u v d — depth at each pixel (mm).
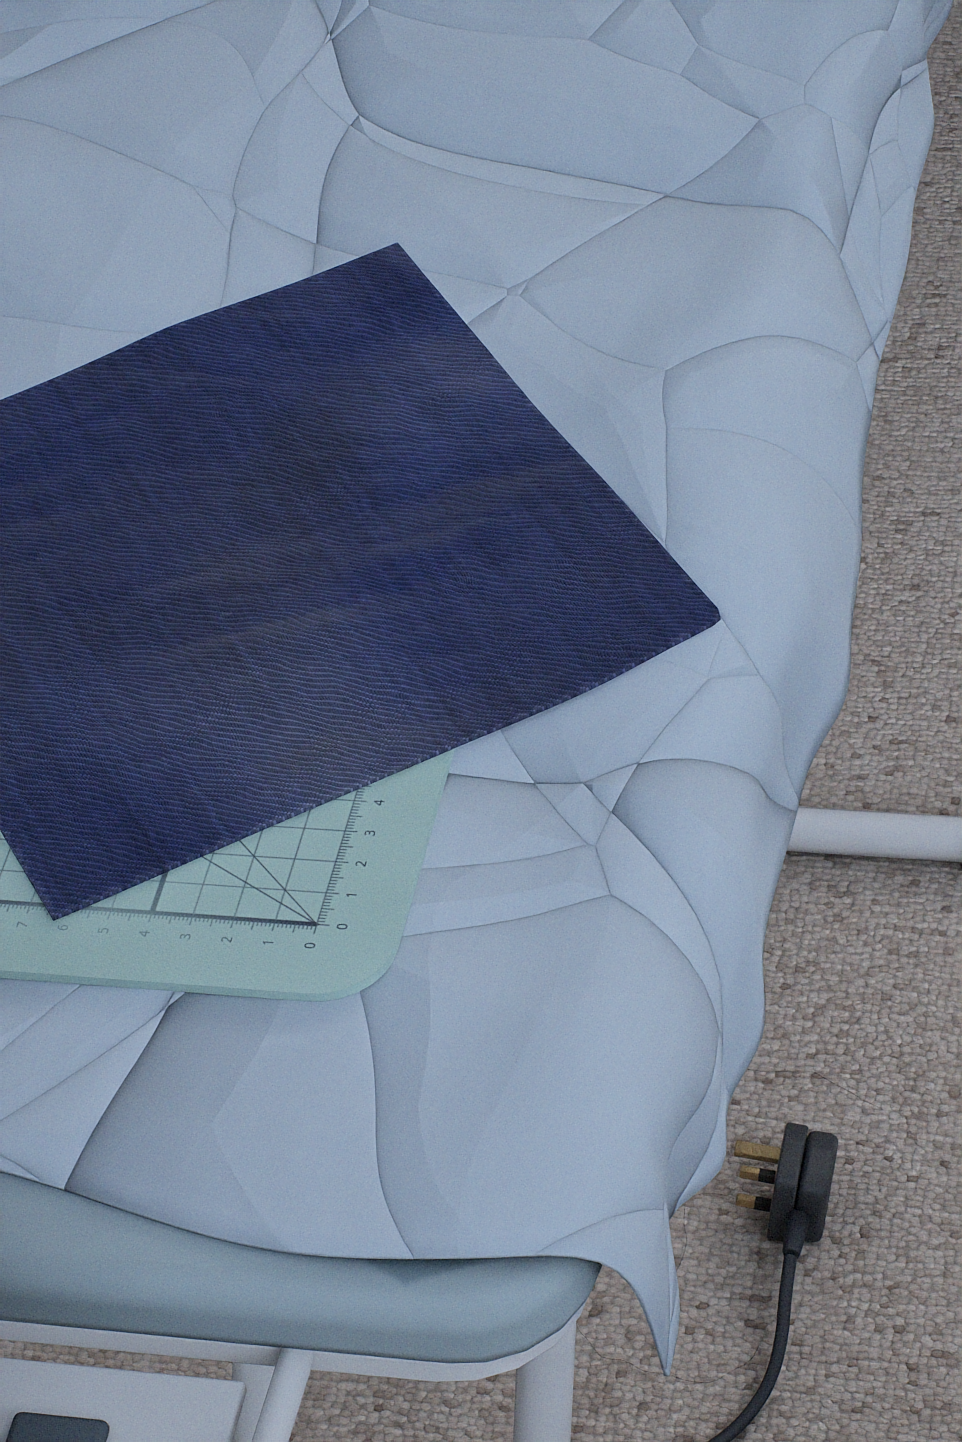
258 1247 882
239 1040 925
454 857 958
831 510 1057
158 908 954
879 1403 1898
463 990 928
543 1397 1506
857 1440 1885
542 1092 897
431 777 974
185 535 1047
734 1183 2002
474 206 1137
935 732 2207
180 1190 895
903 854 2128
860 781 2187
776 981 2093
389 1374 890
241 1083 916
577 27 1193
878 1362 1915
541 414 1066
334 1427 1925
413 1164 892
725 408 1051
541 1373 1506
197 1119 909
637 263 1110
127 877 960
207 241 1140
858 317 1111
